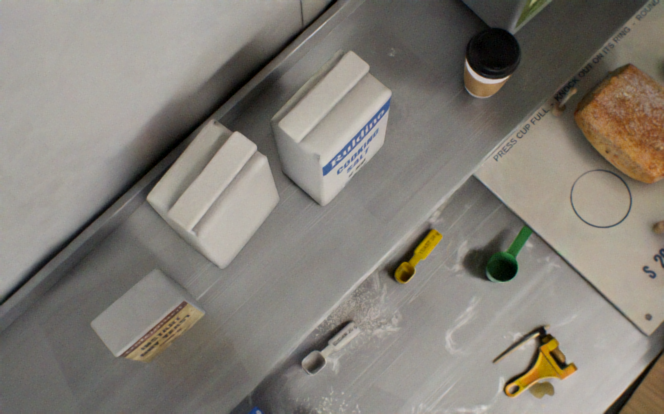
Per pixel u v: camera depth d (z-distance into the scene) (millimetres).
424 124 1053
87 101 785
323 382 1430
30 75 683
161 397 980
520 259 1471
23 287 976
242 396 979
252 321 999
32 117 733
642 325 1426
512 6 990
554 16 1084
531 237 1480
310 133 854
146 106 887
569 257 1458
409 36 1083
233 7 867
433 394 1420
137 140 934
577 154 1502
